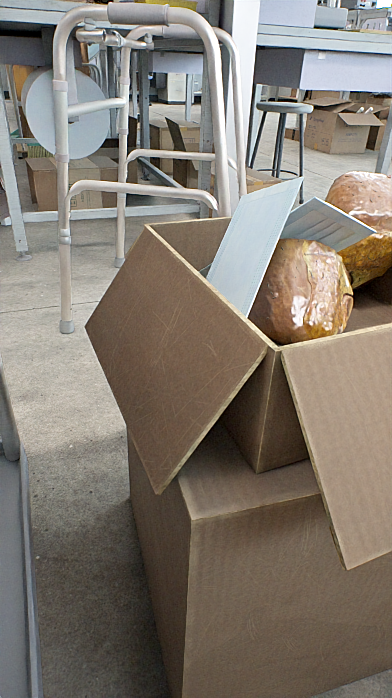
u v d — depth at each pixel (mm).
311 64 1690
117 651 591
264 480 331
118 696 549
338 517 262
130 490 780
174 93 8205
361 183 502
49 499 789
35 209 2263
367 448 279
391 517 272
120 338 430
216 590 356
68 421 960
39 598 644
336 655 504
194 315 353
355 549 260
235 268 447
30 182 2281
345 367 289
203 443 361
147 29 1264
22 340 1226
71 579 670
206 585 347
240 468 340
